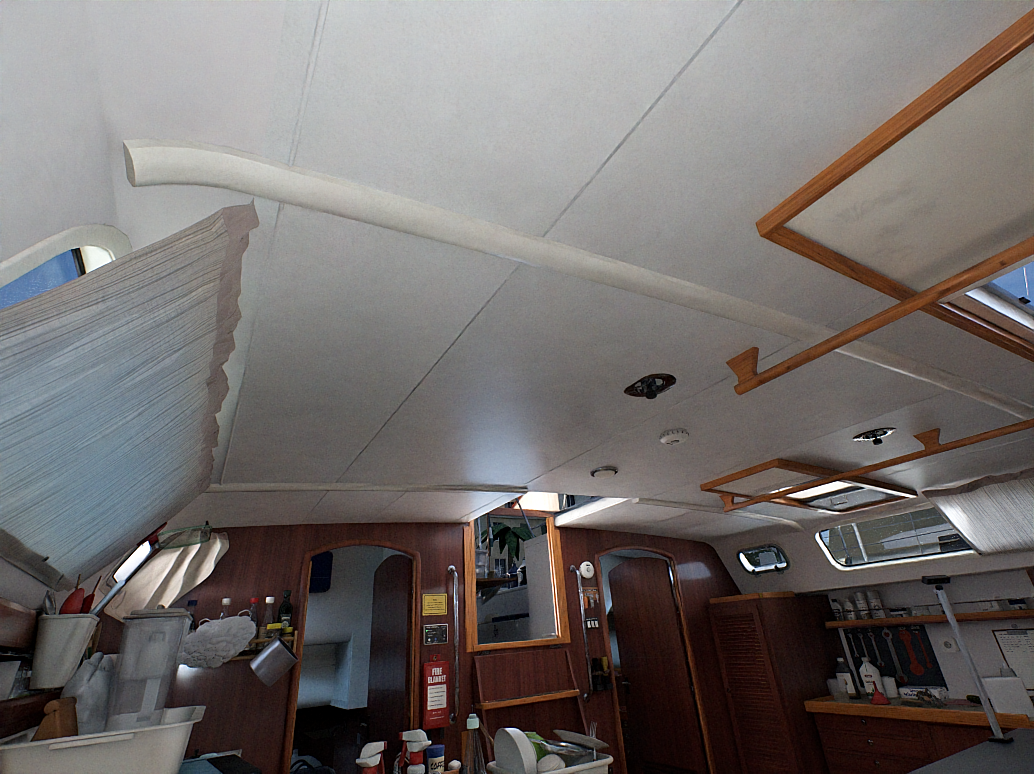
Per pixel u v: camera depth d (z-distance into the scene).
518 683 2.916
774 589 3.890
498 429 1.754
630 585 4.183
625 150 0.746
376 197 0.745
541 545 4.044
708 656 3.696
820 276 1.112
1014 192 0.877
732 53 0.633
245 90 0.593
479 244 0.857
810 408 1.849
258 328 1.025
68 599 1.247
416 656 2.716
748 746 3.422
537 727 2.818
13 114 0.465
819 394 1.738
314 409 1.416
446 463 2.040
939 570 3.054
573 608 3.309
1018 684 2.590
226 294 0.851
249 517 2.420
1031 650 2.930
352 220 0.797
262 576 2.528
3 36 0.417
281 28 0.541
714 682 3.630
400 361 1.233
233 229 0.726
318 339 1.094
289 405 1.371
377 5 0.532
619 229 0.901
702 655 3.673
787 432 2.067
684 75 0.651
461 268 0.942
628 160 0.764
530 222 0.856
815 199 0.845
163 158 0.613
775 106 0.711
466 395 1.466
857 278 1.055
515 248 0.879
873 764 2.995
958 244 0.992
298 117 0.614
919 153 0.786
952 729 2.722
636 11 0.573
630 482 2.600
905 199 0.872
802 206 0.857
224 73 0.570
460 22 0.558
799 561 3.672
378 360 1.215
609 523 3.496
